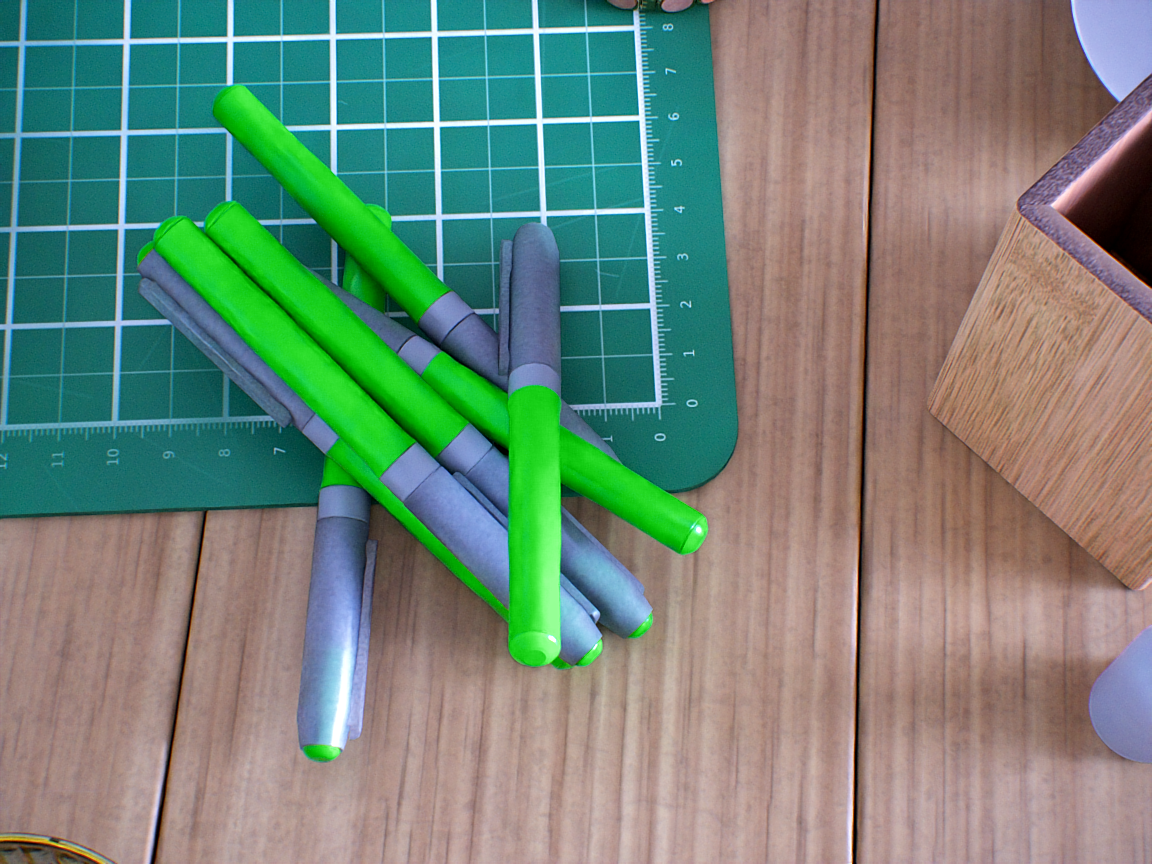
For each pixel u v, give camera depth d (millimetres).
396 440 478
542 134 542
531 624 430
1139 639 461
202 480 509
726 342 522
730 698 494
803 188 540
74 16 552
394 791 486
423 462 478
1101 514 486
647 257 530
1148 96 429
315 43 550
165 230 479
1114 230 508
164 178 537
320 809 484
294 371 478
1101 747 491
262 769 487
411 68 548
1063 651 499
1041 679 496
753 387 521
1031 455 492
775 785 487
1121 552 492
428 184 537
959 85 551
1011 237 429
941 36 556
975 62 553
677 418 515
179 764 488
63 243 530
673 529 480
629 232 532
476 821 483
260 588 502
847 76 551
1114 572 503
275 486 508
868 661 497
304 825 483
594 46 551
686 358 521
